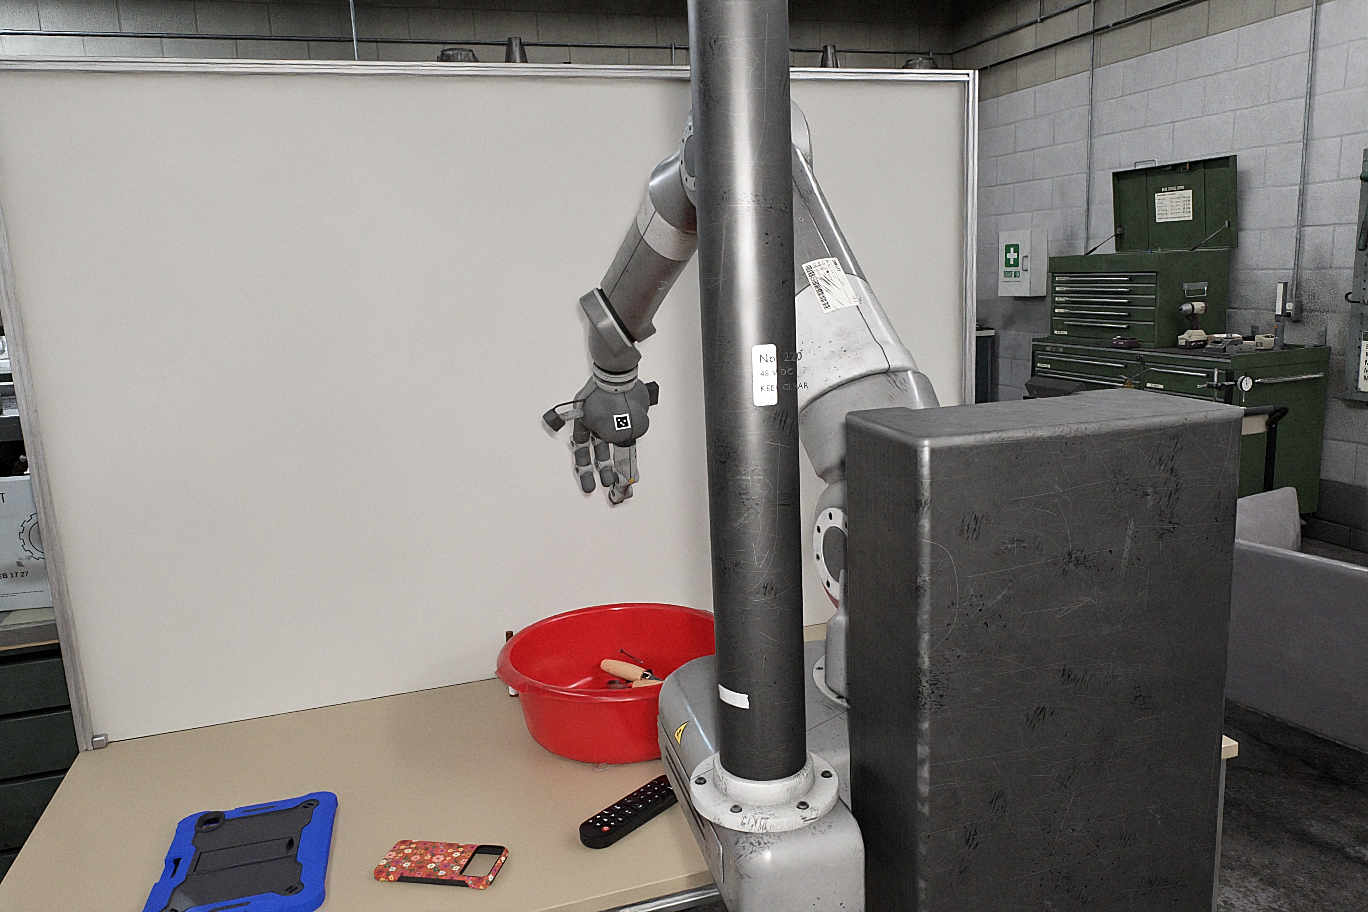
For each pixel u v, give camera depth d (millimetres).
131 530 1593
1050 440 502
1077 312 5534
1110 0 5821
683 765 675
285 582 1680
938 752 519
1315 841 2457
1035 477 504
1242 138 5062
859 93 1851
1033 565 513
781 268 515
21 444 5912
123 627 1614
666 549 1886
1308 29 4659
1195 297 5085
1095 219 6125
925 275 1958
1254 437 4628
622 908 1201
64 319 1514
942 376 2009
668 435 1849
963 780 526
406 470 1711
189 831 1326
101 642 1607
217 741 1622
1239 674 2550
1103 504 516
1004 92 6837
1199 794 567
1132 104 5742
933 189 1932
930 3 7254
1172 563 534
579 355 1771
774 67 496
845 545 687
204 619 1650
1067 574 519
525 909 1158
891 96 1872
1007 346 7098
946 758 521
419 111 1620
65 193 1487
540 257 1720
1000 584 510
